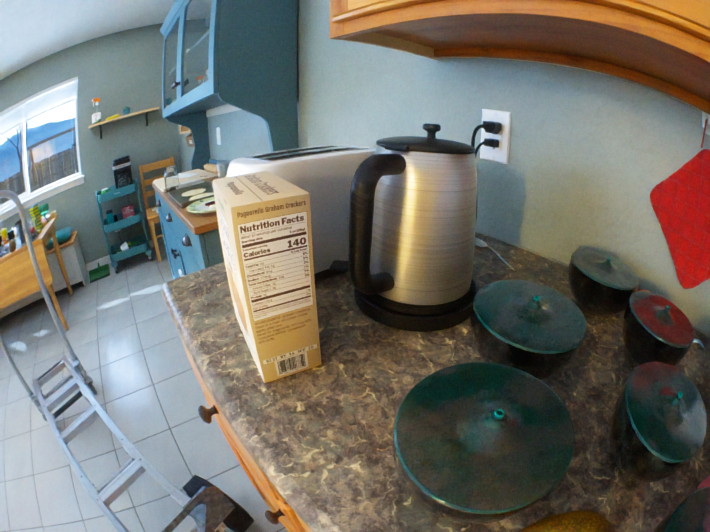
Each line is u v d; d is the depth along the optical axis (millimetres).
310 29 905
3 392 905
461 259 388
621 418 175
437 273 383
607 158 430
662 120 299
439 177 339
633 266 442
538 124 520
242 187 298
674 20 76
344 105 919
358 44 786
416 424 196
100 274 2454
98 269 2500
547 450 160
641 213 403
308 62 974
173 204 1242
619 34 193
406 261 383
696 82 153
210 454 1081
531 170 570
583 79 402
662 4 74
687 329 231
